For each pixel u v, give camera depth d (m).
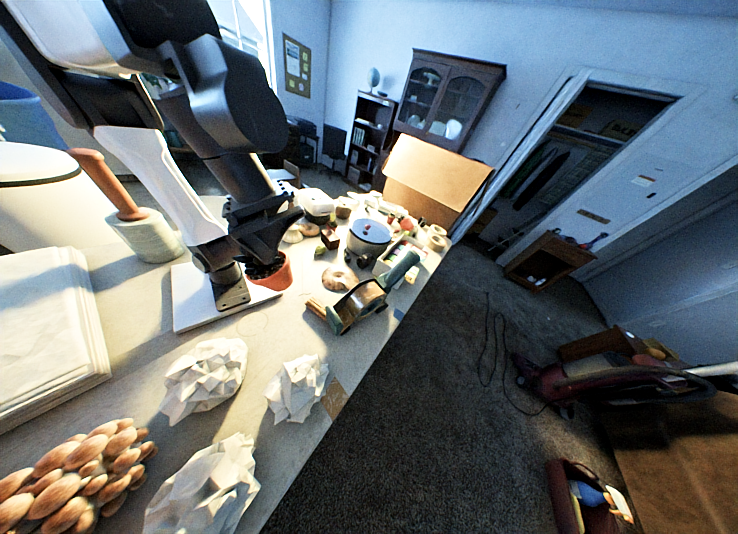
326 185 3.098
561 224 2.079
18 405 0.220
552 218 2.094
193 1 0.136
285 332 0.404
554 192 2.261
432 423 0.934
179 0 0.129
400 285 0.637
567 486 0.804
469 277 2.148
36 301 0.297
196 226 0.316
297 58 2.630
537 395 1.229
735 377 0.955
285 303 0.458
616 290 2.469
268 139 0.153
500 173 2.112
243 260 0.273
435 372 1.146
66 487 0.160
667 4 1.223
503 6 1.687
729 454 0.688
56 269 0.340
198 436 0.260
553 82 1.696
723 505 0.649
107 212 0.828
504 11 1.695
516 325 1.727
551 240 1.928
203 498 0.189
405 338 1.270
